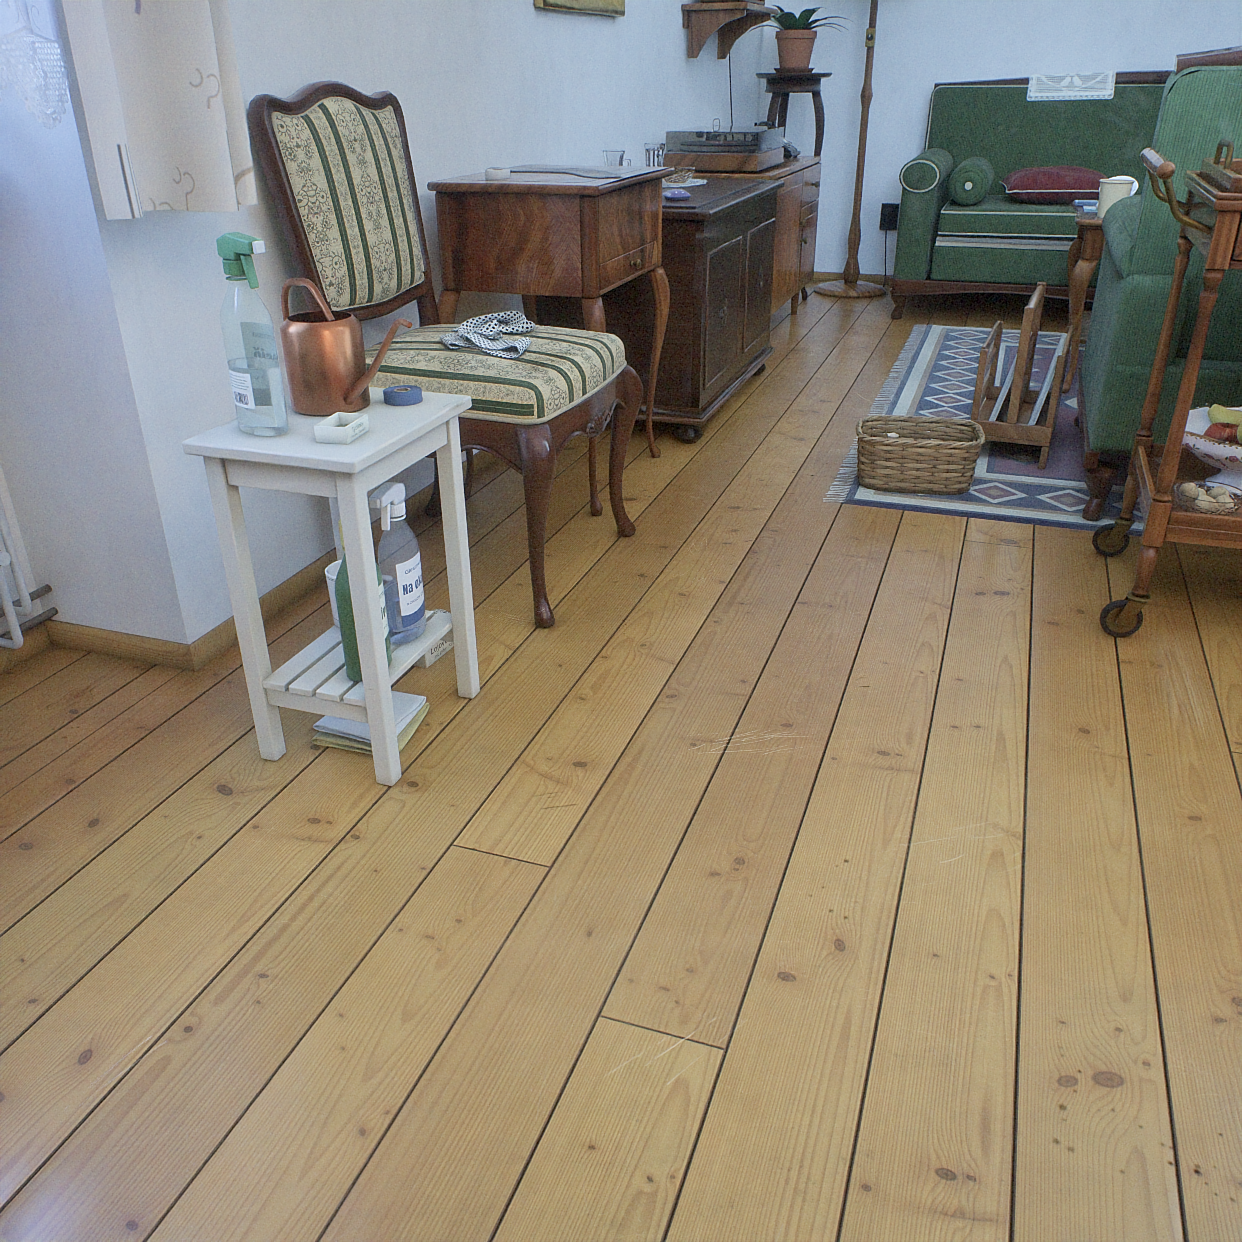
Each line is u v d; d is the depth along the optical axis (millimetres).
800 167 3998
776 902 1341
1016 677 1833
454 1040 1152
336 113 1940
